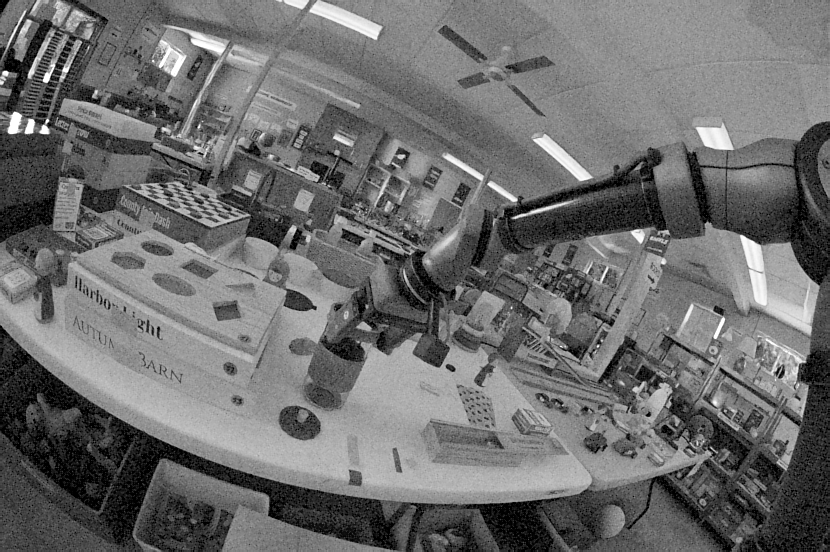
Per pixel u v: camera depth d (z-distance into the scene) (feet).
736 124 3.607
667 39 3.195
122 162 1.688
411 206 26.052
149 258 1.081
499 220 0.835
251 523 0.827
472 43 7.035
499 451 1.561
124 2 4.626
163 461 1.932
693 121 4.560
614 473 2.049
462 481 1.378
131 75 8.978
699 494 5.761
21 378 0.920
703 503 5.275
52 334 0.600
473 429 1.714
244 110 7.178
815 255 0.206
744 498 6.703
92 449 1.361
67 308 0.672
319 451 1.151
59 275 0.771
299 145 21.757
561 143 10.542
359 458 1.232
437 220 26.588
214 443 0.879
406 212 26.107
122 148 1.621
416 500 1.264
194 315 0.976
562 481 1.699
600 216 0.600
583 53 4.604
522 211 0.775
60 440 0.991
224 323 1.057
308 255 3.497
